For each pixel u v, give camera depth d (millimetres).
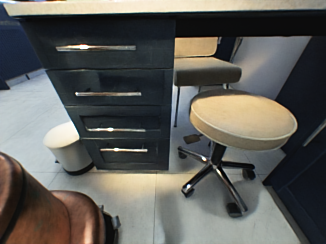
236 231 546
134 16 327
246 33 515
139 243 520
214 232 545
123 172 774
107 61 374
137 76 398
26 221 225
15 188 225
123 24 322
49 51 362
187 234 541
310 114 710
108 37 339
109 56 366
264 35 518
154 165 674
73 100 453
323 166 437
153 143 575
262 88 1113
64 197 422
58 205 350
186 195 630
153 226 564
